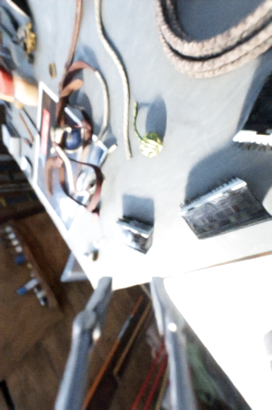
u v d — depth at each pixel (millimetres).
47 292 1083
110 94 244
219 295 356
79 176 375
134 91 216
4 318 917
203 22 148
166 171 222
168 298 84
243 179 166
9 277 1051
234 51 121
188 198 193
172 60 155
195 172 196
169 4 144
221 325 378
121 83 225
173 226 243
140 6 179
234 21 135
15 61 408
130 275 365
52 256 1348
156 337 1363
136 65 203
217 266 342
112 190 312
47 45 305
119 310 1432
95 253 435
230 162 169
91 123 292
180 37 147
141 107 217
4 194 1418
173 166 213
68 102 308
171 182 222
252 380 368
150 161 234
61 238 1511
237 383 401
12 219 1316
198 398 1392
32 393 829
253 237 176
